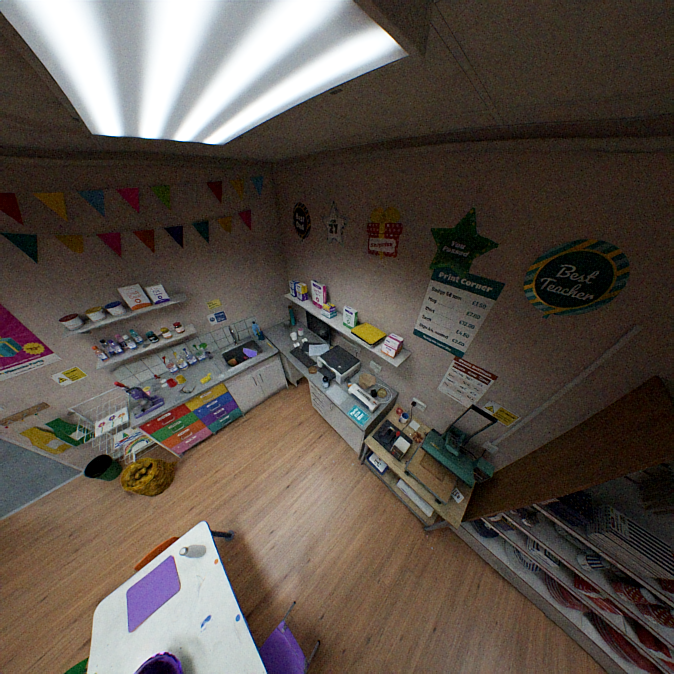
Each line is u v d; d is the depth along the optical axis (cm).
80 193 108.1
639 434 62.7
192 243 174.9
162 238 156.9
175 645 85.4
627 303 68.3
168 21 23.1
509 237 88.0
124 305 158.0
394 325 167.2
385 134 97.3
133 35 24.8
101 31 23.9
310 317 242.0
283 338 270.3
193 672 79.5
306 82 40.8
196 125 64.8
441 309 129.5
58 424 148.7
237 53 30.6
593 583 91.4
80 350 147.0
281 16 23.5
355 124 85.7
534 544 119.2
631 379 75.5
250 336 270.2
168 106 48.5
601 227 65.5
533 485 101.8
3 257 97.9
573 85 41.3
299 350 247.7
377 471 202.7
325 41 28.4
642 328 66.7
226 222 186.1
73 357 145.1
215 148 128.8
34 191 96.3
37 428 142.3
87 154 105.1
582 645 110.2
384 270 149.6
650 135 49.2
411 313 149.1
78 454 174.8
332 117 78.6
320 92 45.2
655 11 25.1
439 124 78.4
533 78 41.6
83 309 138.4
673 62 31.9
